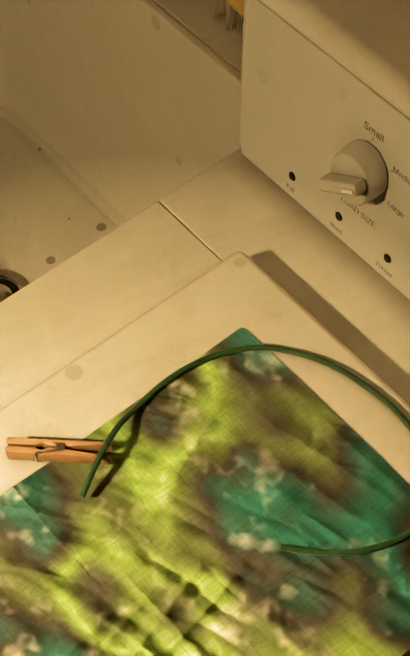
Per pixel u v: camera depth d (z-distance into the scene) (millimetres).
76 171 1295
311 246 785
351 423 699
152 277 782
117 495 687
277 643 640
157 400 714
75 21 1095
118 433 706
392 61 640
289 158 763
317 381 714
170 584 660
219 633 645
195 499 683
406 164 663
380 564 657
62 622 654
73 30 1108
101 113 1162
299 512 675
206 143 1028
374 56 644
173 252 790
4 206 1295
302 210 799
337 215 755
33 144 1333
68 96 1201
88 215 1282
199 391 715
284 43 689
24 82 1270
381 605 646
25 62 1238
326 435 696
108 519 680
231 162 822
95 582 662
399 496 675
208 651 641
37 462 699
